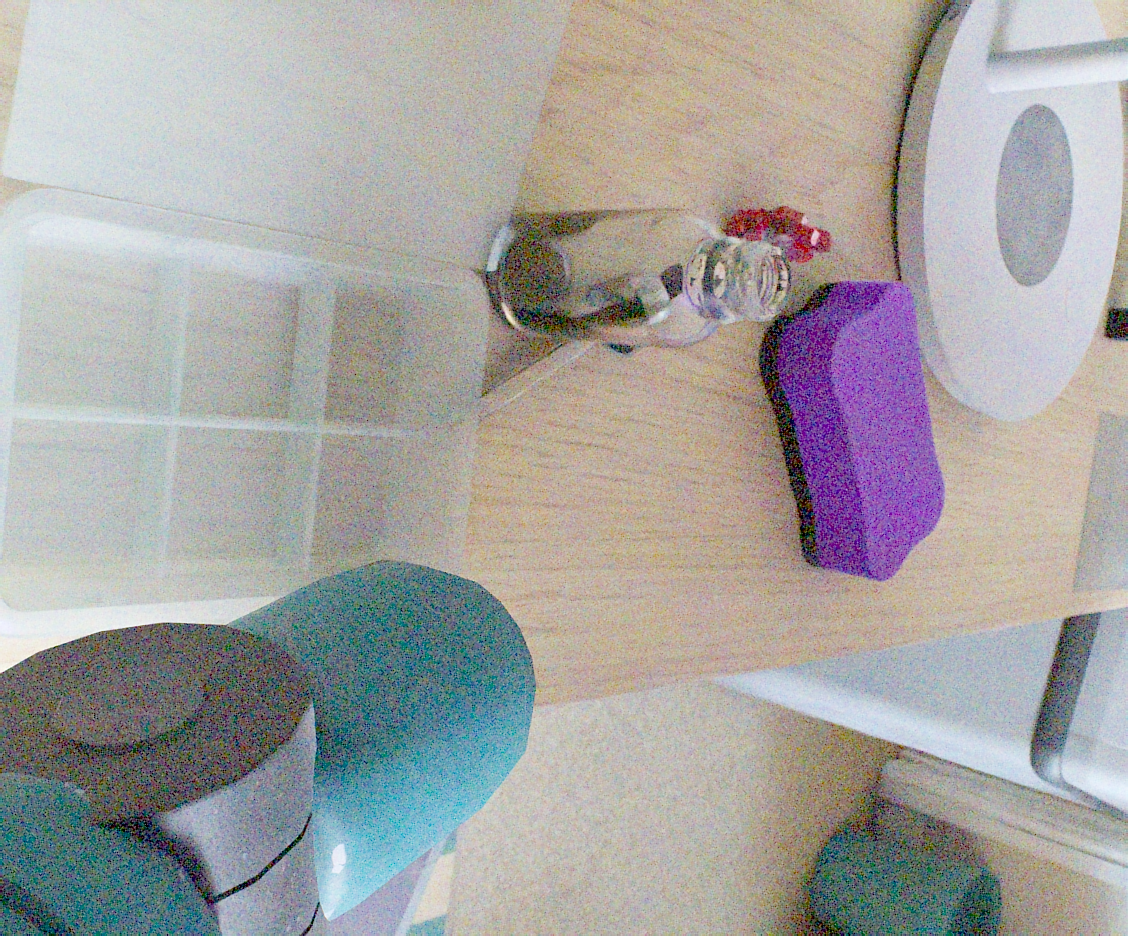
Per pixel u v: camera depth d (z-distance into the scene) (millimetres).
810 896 2022
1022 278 492
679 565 379
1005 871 2008
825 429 393
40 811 89
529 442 323
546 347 323
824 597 445
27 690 106
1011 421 543
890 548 417
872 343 390
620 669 364
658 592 373
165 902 89
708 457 382
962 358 464
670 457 368
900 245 443
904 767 2146
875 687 1207
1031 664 1118
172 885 90
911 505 424
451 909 1412
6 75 215
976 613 543
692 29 349
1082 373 596
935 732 1161
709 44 355
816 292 412
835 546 415
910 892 1900
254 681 108
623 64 330
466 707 121
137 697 105
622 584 359
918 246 435
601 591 353
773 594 420
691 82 352
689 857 1756
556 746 1510
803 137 396
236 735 100
